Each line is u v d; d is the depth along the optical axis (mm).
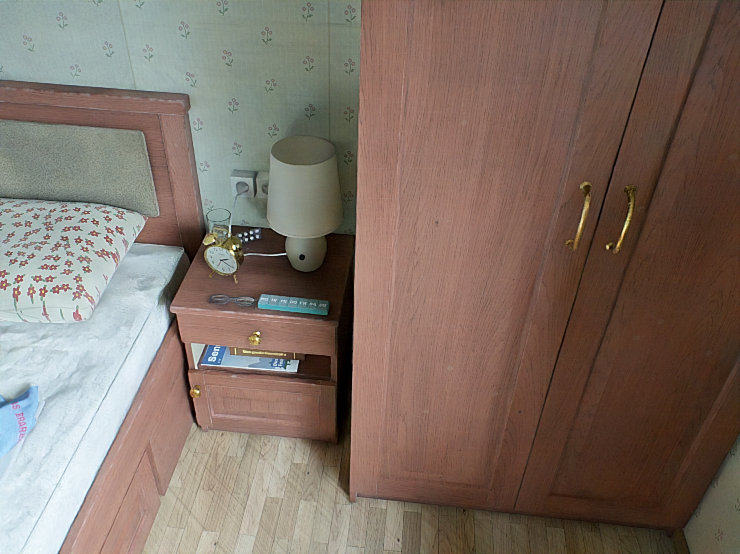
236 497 1959
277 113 1829
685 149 1165
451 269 1371
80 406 1539
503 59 1096
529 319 1435
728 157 1164
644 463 1688
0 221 1804
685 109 1126
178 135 1847
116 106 1800
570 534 1900
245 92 1800
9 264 1666
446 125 1177
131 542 1719
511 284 1380
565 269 1342
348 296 2065
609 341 1456
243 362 1964
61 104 1813
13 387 1577
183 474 2015
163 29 1717
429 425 1681
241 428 2070
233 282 1849
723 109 1113
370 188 1270
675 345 1438
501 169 1219
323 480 2012
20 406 1495
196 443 2104
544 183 1231
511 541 1878
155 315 1822
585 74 1105
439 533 1889
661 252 1296
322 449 2100
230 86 1794
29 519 1324
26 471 1401
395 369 1575
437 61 1109
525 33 1067
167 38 1730
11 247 1722
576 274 1347
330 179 1702
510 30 1067
